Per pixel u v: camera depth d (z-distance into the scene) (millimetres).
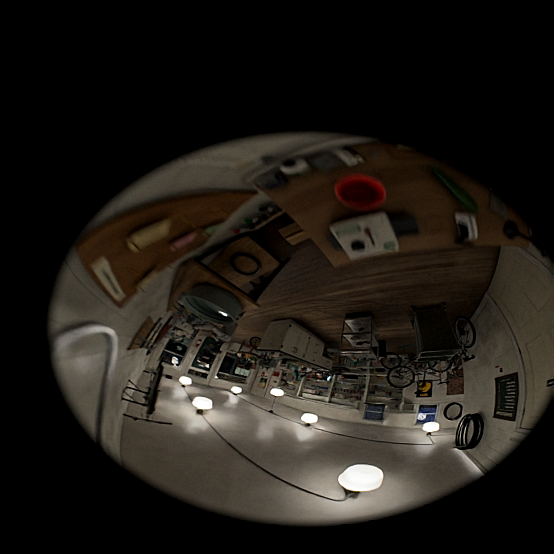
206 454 637
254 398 5159
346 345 3662
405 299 1543
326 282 1599
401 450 1133
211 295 695
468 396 1149
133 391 1107
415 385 3146
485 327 1004
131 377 873
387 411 2928
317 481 516
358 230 246
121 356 404
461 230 145
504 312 590
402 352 3477
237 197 194
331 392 4291
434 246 259
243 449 1032
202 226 267
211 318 1031
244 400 4264
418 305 1571
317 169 102
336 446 1555
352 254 330
